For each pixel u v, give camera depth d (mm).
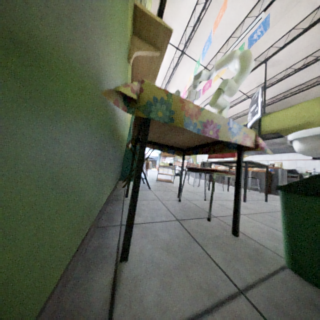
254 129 3828
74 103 155
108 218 582
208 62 2973
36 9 84
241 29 2230
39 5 85
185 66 3173
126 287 268
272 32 2213
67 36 120
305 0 1783
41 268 149
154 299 252
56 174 144
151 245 424
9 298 107
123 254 336
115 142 613
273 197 2387
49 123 117
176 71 3372
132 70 743
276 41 2332
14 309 115
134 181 361
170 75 3318
